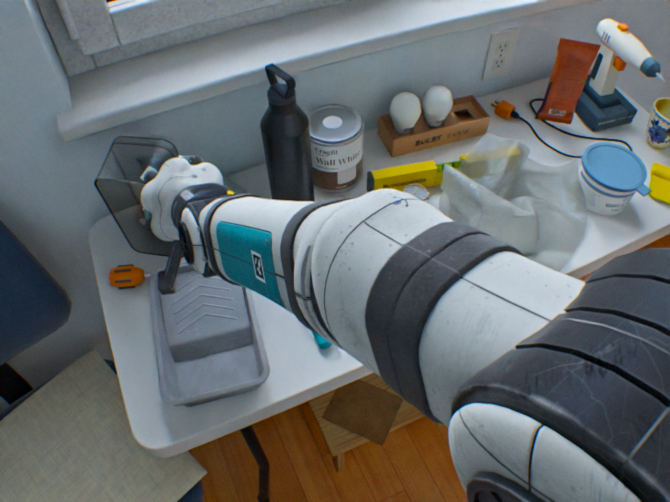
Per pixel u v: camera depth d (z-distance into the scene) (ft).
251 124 3.154
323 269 0.743
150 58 2.826
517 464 0.421
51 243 3.142
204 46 2.881
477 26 3.140
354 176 3.142
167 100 2.637
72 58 2.675
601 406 0.382
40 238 3.075
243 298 2.636
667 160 3.348
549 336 0.480
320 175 3.087
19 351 3.086
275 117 2.473
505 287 0.579
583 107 3.509
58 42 2.577
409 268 0.644
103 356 4.232
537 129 3.521
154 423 2.347
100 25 2.547
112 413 3.272
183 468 3.092
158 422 2.350
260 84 2.968
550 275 0.583
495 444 0.444
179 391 2.426
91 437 3.175
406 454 4.667
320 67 3.055
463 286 0.601
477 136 3.476
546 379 0.423
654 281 0.474
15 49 2.218
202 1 2.694
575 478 0.372
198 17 2.752
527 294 0.560
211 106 2.936
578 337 0.454
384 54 3.179
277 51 2.833
